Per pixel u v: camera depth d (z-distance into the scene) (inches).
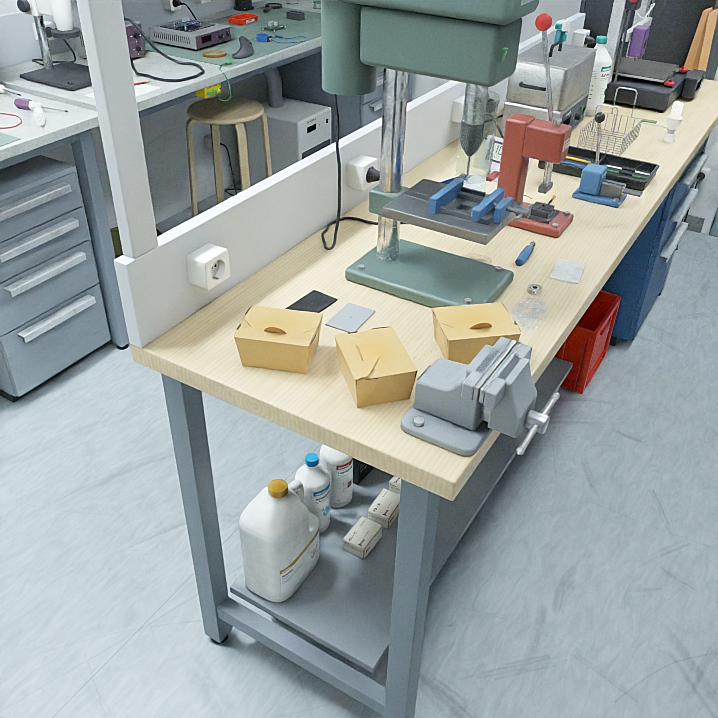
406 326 55.95
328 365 51.80
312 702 69.17
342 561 73.39
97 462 94.00
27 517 86.49
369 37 51.18
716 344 118.11
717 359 114.80
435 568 72.93
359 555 73.54
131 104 45.24
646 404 105.58
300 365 50.49
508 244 67.07
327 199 68.05
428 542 49.67
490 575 81.18
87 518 86.55
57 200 95.68
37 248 95.41
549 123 65.73
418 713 68.52
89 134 95.19
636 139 89.95
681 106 86.84
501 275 60.25
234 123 126.73
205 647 73.50
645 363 113.57
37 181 92.23
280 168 152.59
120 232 48.93
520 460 95.84
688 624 76.71
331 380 50.43
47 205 94.62
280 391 49.36
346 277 60.98
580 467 95.02
